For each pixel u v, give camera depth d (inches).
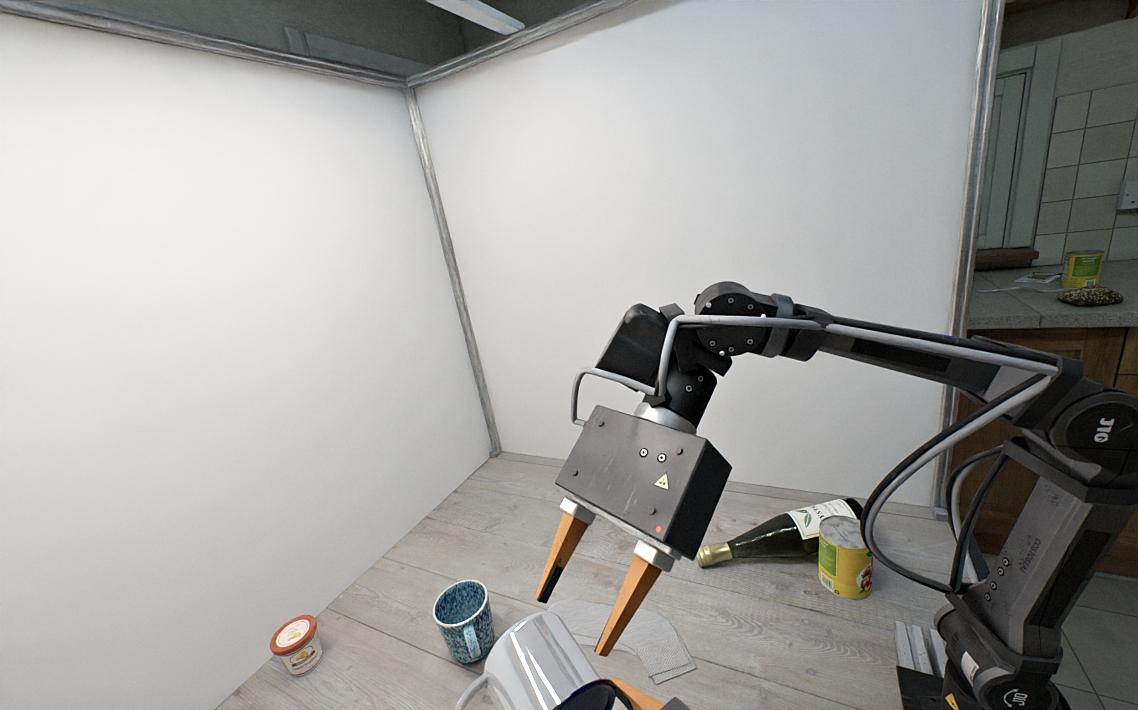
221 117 28.12
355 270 36.46
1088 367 47.62
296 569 32.26
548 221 39.65
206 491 27.42
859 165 28.53
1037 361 12.45
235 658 28.82
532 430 49.47
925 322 29.89
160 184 25.47
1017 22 56.37
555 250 40.35
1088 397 12.57
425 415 43.16
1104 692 44.46
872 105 27.23
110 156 23.64
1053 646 15.69
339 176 35.21
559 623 15.02
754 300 14.01
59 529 22.03
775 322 13.16
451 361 46.31
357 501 36.63
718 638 26.82
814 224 30.75
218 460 27.98
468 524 40.96
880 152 27.84
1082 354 47.49
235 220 28.81
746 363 36.23
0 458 20.42
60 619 22.06
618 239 37.36
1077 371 12.09
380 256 38.60
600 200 36.87
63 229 22.15
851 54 26.84
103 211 23.41
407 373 41.21
